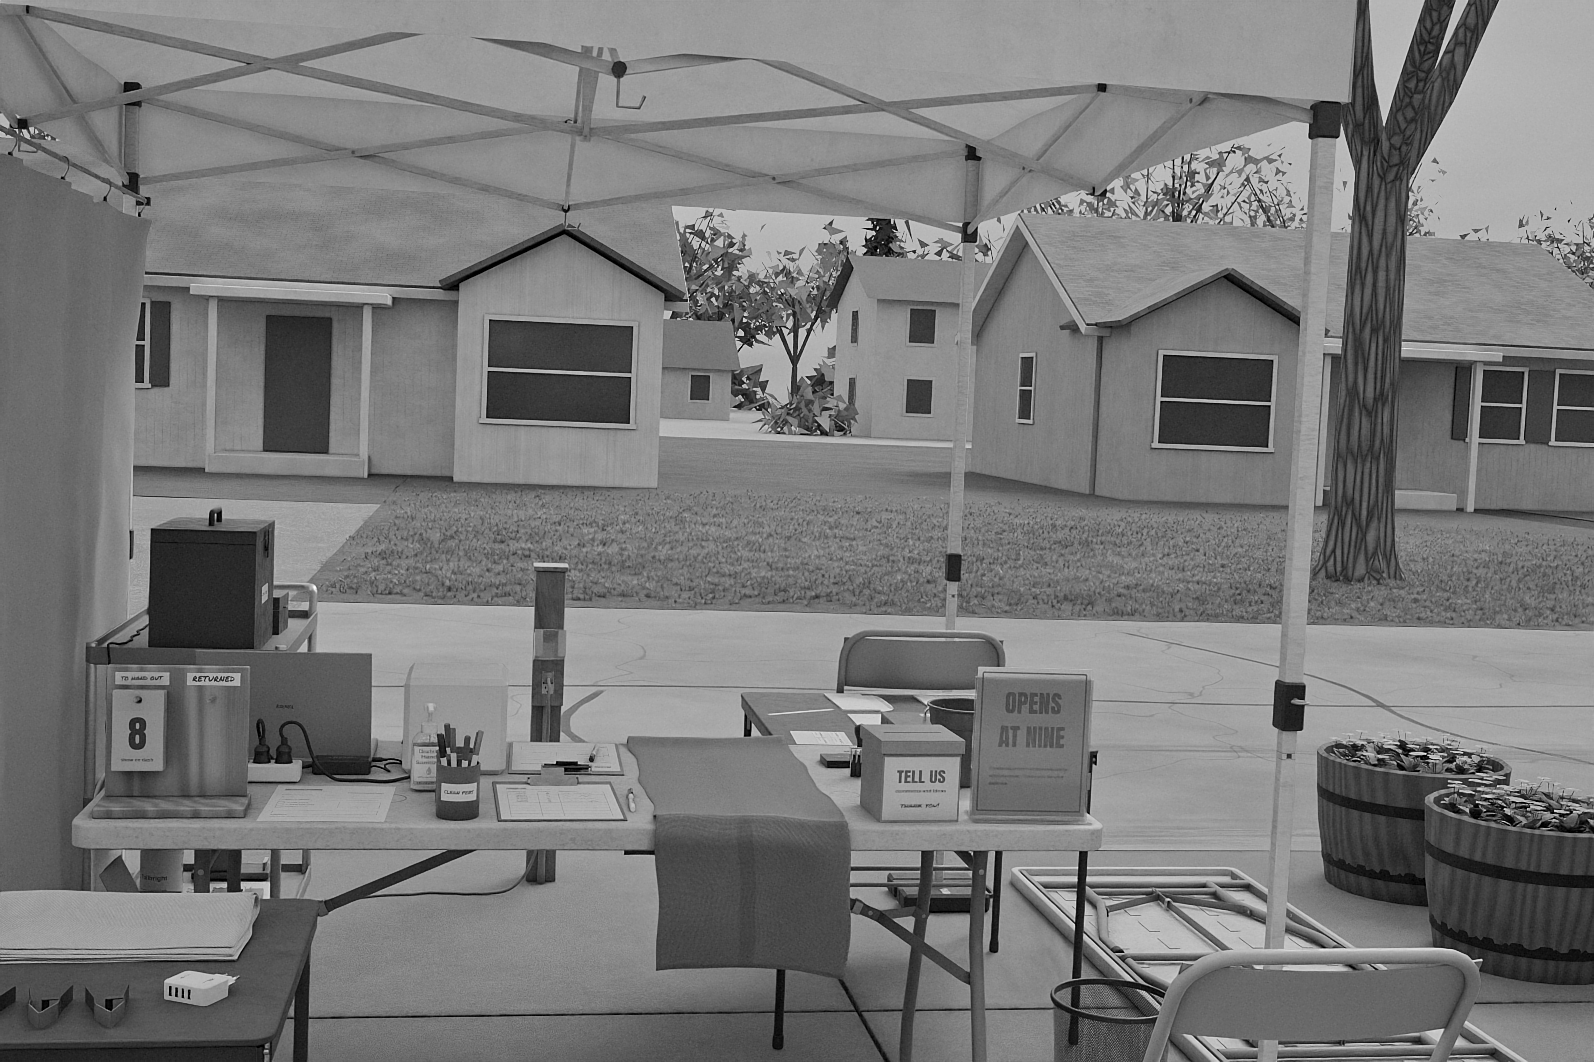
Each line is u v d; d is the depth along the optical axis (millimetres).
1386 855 5731
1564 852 4914
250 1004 2332
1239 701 9629
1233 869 5907
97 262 4391
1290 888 5875
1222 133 3593
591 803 3385
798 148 5346
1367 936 5369
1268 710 9378
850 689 9472
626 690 9144
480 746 3265
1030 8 2954
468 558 15335
